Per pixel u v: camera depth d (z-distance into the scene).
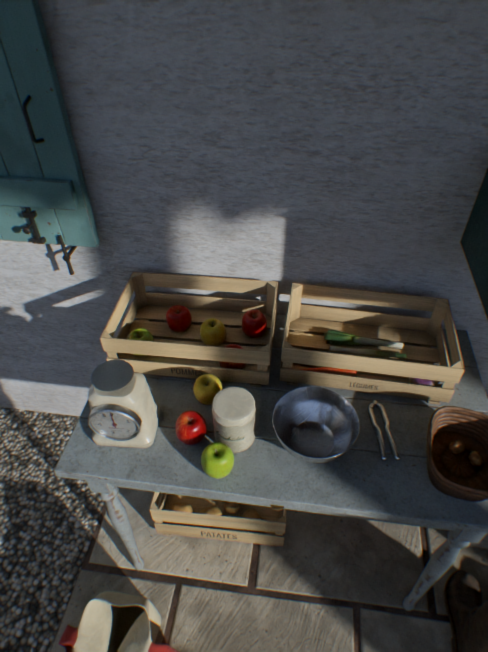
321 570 1.621
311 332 1.416
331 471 1.080
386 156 1.120
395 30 0.945
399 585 1.584
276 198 1.235
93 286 1.544
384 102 1.039
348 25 0.950
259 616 1.522
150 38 1.016
